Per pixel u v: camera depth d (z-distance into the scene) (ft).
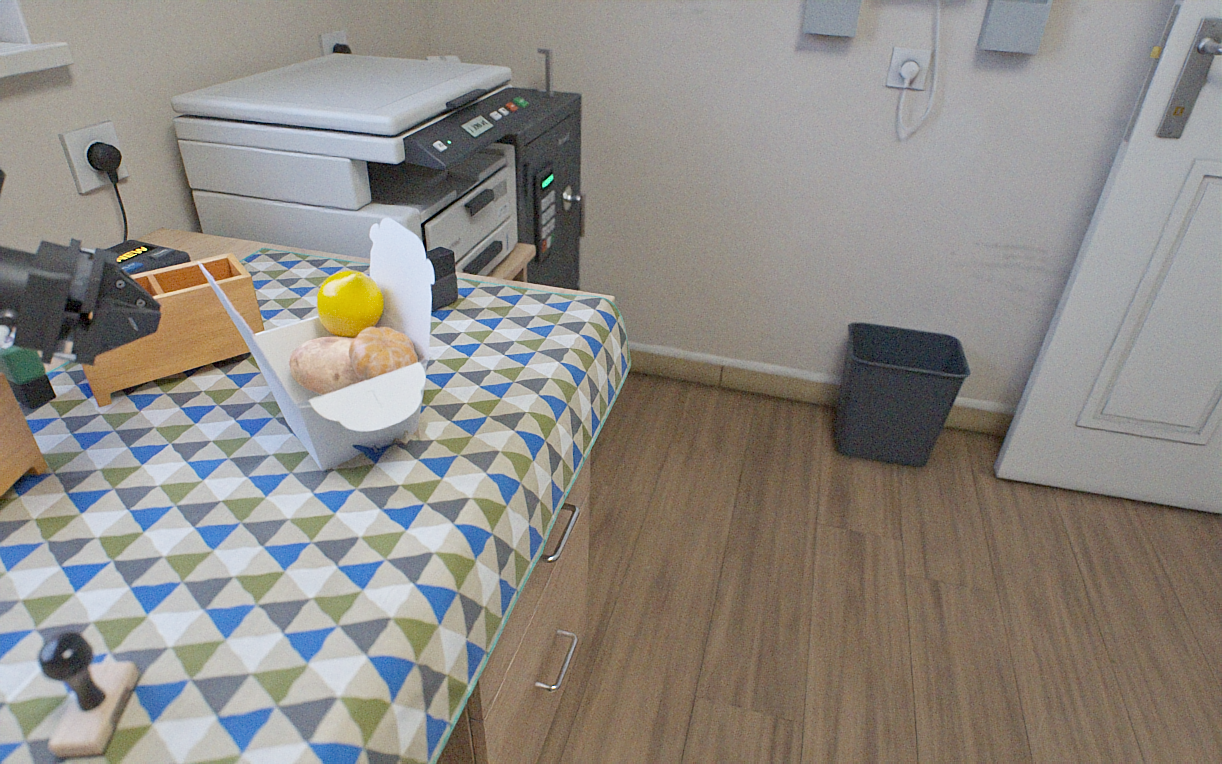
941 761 3.960
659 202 6.309
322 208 3.582
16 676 1.549
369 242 3.603
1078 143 5.220
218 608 1.731
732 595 4.917
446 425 2.389
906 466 6.152
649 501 5.677
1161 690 4.370
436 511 2.036
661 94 5.836
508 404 2.486
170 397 2.454
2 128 2.932
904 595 4.960
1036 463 5.869
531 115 4.253
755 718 4.153
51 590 1.751
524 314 3.055
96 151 3.268
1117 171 4.652
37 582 1.770
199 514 1.996
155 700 1.521
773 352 6.761
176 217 3.884
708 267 6.499
